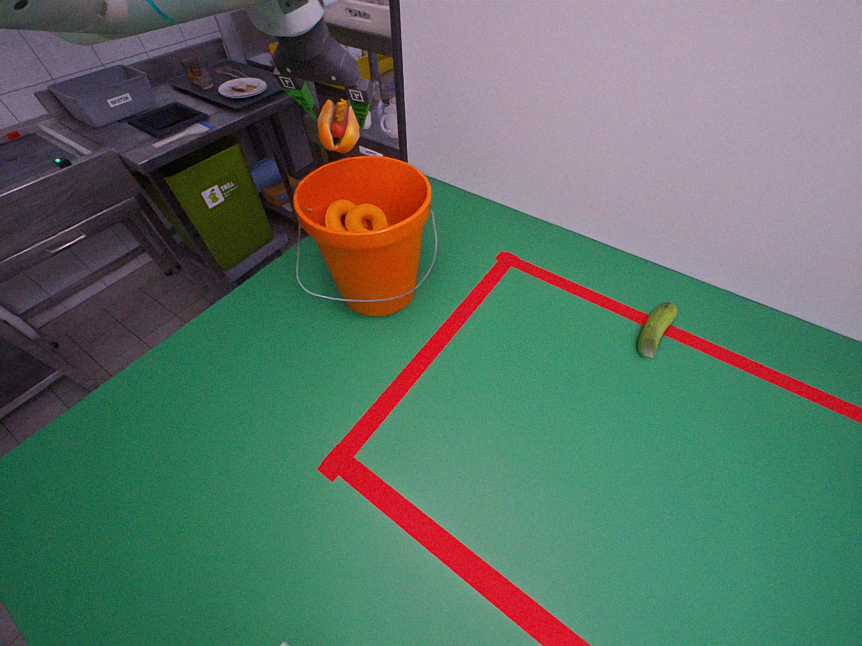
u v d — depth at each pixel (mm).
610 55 744
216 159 1642
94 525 594
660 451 674
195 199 1648
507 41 832
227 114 1576
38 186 1226
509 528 596
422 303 888
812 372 779
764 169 725
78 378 1600
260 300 890
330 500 620
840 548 582
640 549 580
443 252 1000
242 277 2179
